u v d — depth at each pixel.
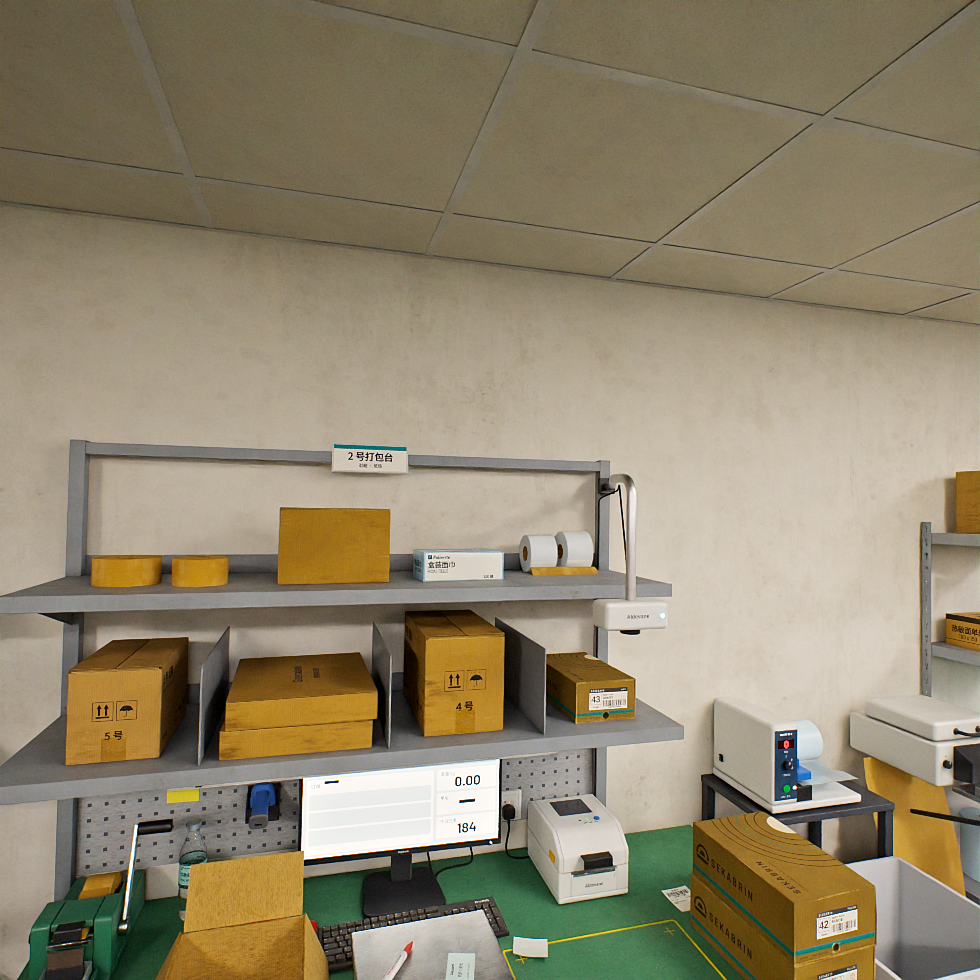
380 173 1.411
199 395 1.704
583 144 1.285
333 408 1.799
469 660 1.473
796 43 0.997
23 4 0.945
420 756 1.365
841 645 2.267
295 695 1.345
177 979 1.252
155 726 1.299
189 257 1.704
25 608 1.223
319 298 1.795
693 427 2.119
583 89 1.115
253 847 1.685
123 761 1.280
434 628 1.541
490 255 1.863
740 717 1.954
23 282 1.597
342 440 1.804
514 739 1.437
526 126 1.227
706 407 2.135
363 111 1.189
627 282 2.054
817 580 2.244
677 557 2.092
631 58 1.037
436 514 1.874
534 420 1.965
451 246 1.803
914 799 2.145
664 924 1.563
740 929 1.399
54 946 1.290
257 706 1.309
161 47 1.030
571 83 1.100
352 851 1.642
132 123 1.239
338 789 1.637
